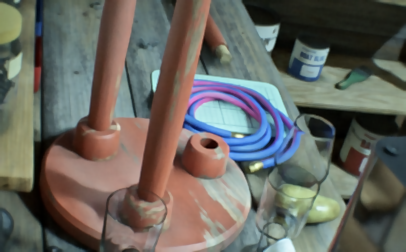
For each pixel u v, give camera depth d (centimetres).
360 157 257.9
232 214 100.2
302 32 236.6
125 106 122.9
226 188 104.7
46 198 96.2
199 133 107.5
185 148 106.2
